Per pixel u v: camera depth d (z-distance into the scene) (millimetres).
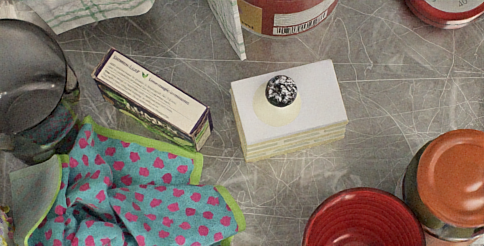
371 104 987
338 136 967
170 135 954
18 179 967
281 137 923
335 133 955
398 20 1001
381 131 982
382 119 984
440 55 995
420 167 844
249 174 975
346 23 1001
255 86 921
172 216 942
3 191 973
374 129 982
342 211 924
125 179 972
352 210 926
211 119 953
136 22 1002
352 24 1001
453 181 840
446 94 988
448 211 835
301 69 924
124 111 973
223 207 948
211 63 994
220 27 1001
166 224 937
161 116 911
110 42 999
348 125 983
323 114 918
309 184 973
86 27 1001
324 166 976
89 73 993
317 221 898
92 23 1002
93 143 974
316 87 922
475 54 995
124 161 974
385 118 984
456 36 998
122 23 1002
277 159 977
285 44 998
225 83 991
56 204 931
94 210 946
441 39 998
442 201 838
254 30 992
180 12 1004
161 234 928
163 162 975
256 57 995
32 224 906
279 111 910
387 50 996
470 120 983
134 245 932
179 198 952
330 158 977
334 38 998
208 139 981
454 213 835
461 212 836
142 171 973
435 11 969
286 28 971
